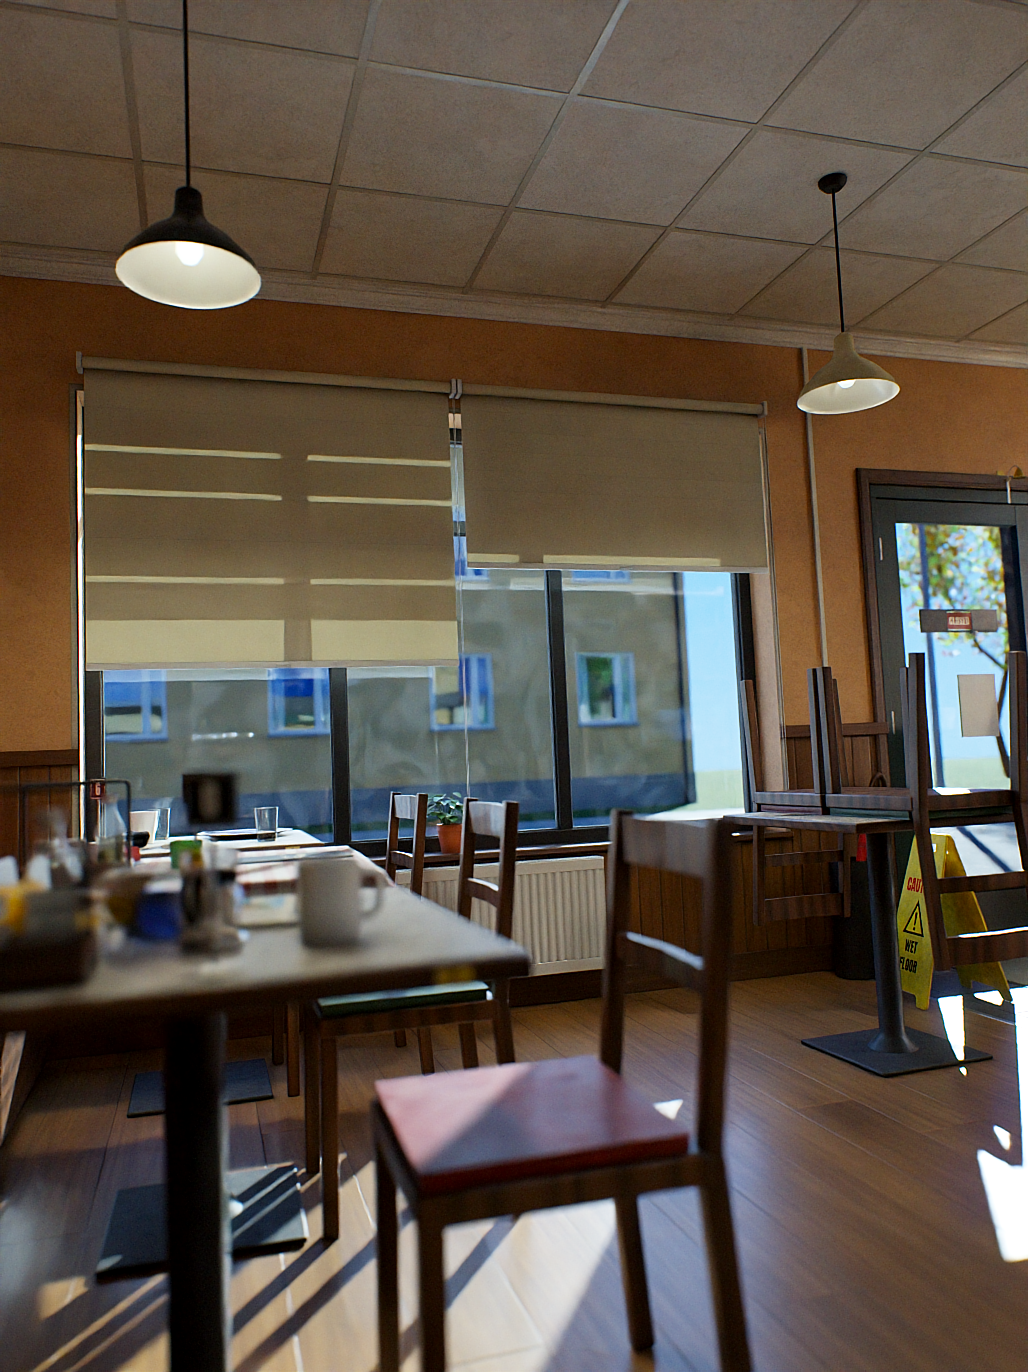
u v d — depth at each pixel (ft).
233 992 3.268
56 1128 9.077
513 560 13.318
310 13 8.298
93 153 10.035
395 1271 4.984
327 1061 6.798
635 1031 11.479
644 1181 4.163
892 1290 5.791
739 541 14.329
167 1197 4.158
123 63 8.776
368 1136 8.557
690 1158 4.227
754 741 11.627
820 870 14.371
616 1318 5.621
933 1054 10.013
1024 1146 7.766
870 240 12.403
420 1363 3.884
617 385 14.126
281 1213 7.030
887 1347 5.243
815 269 13.091
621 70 9.146
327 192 10.882
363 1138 8.515
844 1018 11.658
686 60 9.049
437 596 12.975
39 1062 9.886
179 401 12.273
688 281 13.276
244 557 12.317
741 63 9.118
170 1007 3.206
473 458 13.291
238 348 12.640
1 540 11.656
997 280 13.620
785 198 11.379
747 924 13.966
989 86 9.584
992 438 15.957
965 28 8.792
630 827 5.394
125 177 10.454
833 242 12.414
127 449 12.045
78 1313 5.912
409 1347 5.425
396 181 10.730
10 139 9.762
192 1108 4.148
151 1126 9.026
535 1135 4.307
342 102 9.422
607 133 10.060
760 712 14.839
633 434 14.011
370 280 12.872
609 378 14.100
